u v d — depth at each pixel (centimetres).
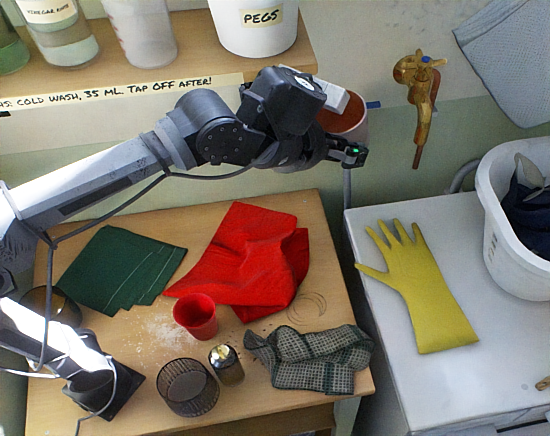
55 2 53.8
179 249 96.8
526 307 93.5
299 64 62.6
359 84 85.0
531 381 86.5
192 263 96.3
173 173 52.5
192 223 100.8
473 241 100.3
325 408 114.2
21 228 46.2
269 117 50.5
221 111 48.6
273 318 91.1
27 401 82.9
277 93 49.5
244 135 50.6
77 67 61.3
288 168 61.1
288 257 97.3
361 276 98.4
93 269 94.1
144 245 97.2
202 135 48.1
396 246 97.0
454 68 86.0
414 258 95.8
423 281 93.9
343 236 109.3
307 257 97.2
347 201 106.4
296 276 94.9
